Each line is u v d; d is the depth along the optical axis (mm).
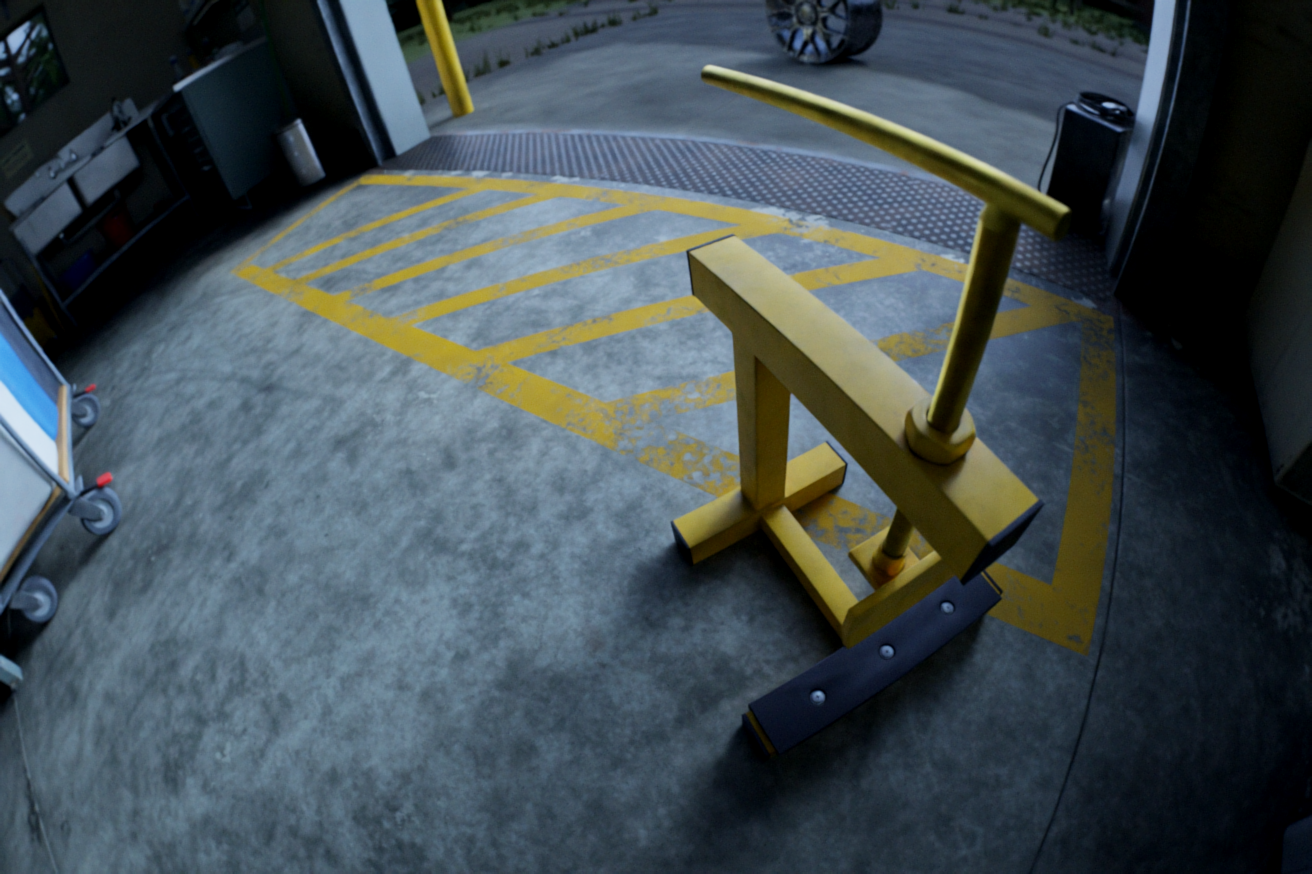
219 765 543
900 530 390
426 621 676
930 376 825
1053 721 470
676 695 578
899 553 414
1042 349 829
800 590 638
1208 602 488
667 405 863
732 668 590
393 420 943
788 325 406
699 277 496
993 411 761
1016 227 195
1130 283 855
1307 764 277
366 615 691
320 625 687
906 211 1168
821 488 702
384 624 679
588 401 894
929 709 517
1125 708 449
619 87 2249
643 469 790
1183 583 518
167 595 751
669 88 2115
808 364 383
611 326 1013
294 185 2173
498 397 934
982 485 293
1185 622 485
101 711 590
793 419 809
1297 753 297
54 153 1794
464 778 537
